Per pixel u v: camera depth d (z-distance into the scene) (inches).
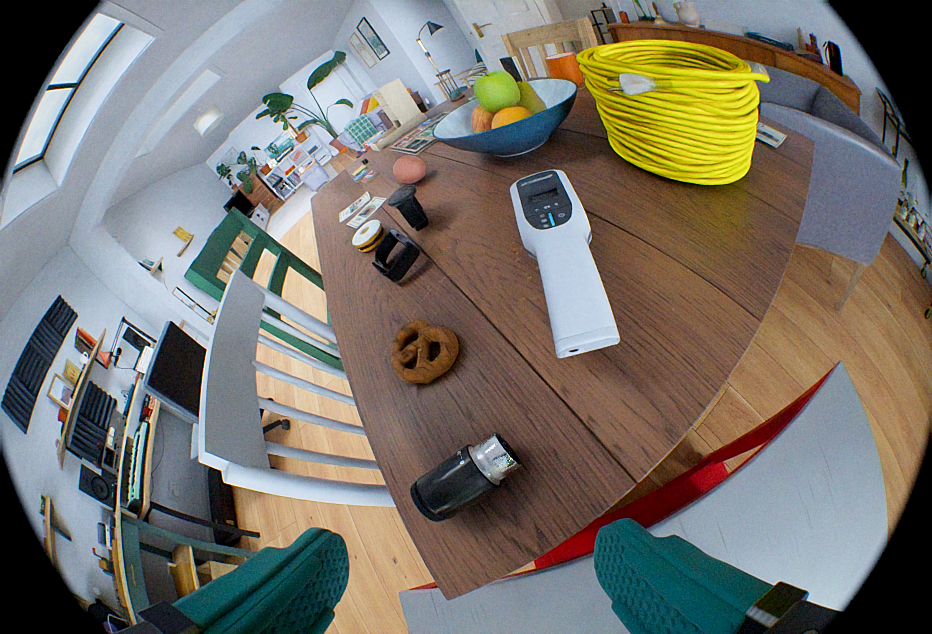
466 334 11.70
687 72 5.76
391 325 13.94
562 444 7.88
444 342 11.17
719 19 21.71
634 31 38.26
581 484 6.96
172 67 29.89
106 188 34.65
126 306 57.15
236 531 38.15
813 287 22.70
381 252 16.80
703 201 9.73
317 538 2.66
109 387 37.78
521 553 6.43
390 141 34.69
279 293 31.09
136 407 45.80
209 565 27.07
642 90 7.55
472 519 7.62
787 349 22.90
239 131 174.70
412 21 89.36
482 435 9.14
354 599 29.42
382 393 11.90
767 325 26.27
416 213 16.20
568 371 9.07
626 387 7.89
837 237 12.77
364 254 19.16
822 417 4.50
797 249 26.64
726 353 6.67
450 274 14.06
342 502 10.85
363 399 12.18
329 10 75.40
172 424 57.32
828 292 20.32
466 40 105.82
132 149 36.22
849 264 17.62
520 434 8.63
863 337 12.75
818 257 23.22
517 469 8.03
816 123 7.43
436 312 13.08
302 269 38.58
